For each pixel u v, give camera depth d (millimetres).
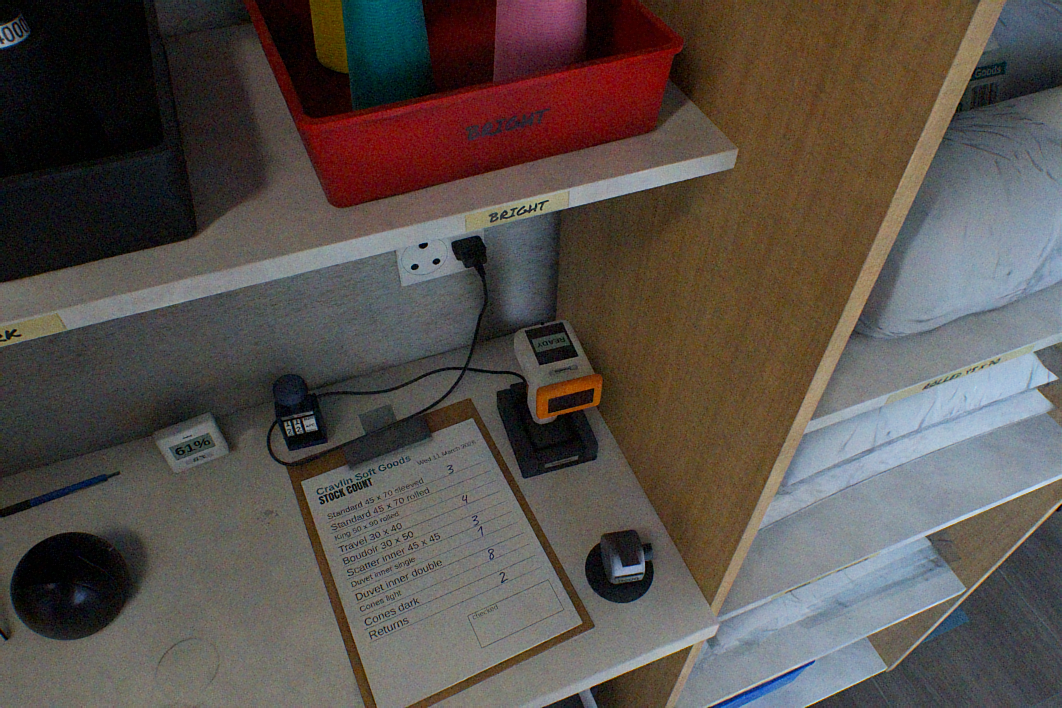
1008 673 1635
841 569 891
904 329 574
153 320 806
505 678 739
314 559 817
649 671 1057
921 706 1589
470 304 968
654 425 798
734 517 683
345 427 929
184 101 550
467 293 953
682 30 547
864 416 825
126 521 842
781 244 507
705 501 731
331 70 575
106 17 553
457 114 452
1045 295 663
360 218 467
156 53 465
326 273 848
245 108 545
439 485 872
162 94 435
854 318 478
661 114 547
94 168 390
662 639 766
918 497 946
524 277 970
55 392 823
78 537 749
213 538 831
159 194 420
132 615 774
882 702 1594
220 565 811
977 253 538
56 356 792
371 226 462
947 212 532
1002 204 545
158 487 871
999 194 546
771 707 1493
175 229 440
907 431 852
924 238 531
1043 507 1083
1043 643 1679
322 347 925
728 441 654
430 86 485
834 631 1222
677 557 824
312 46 598
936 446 929
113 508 853
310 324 892
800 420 554
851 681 1528
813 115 444
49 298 419
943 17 345
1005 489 955
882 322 578
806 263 488
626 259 749
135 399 873
